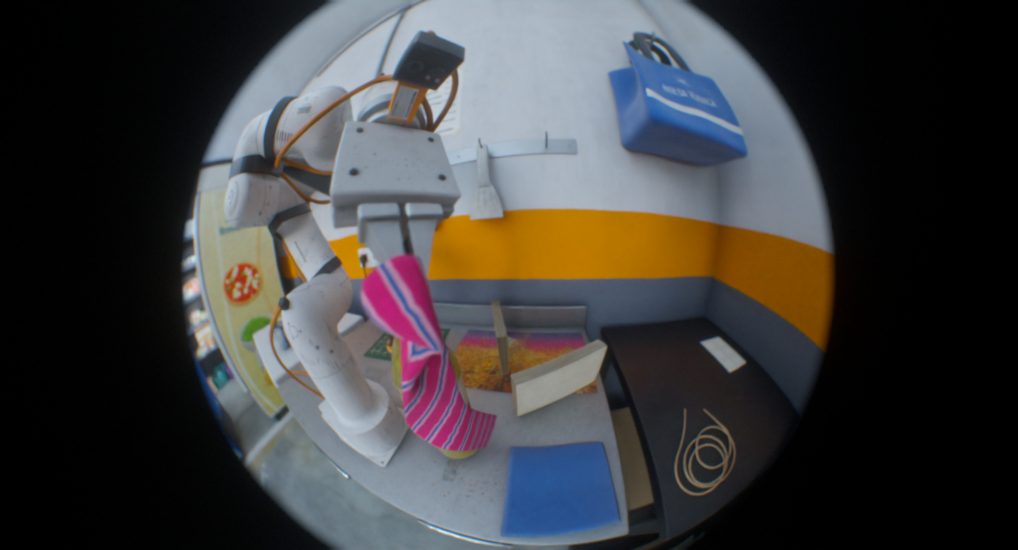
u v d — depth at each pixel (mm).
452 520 86
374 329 559
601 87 341
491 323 595
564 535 60
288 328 106
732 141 141
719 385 187
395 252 96
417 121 127
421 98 101
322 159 127
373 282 79
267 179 81
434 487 134
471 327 590
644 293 503
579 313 537
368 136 93
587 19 205
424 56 60
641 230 455
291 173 286
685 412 180
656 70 176
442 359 140
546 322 563
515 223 514
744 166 184
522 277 555
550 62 336
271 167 80
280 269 920
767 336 143
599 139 403
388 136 106
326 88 65
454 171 496
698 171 349
